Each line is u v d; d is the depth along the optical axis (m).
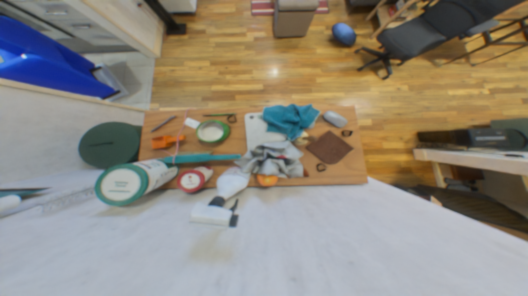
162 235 0.241
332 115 0.442
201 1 1.562
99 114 0.891
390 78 1.369
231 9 1.538
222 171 0.441
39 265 0.189
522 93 1.328
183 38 1.474
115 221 0.285
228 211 0.206
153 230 0.255
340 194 0.383
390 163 1.219
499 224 0.846
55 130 0.701
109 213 0.316
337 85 1.360
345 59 1.412
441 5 0.945
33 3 0.882
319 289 0.152
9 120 0.576
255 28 1.490
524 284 0.151
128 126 0.788
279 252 0.200
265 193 0.402
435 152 1.080
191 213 0.197
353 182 0.431
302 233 0.237
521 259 0.180
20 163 0.597
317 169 0.436
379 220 0.267
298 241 0.220
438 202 0.998
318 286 0.155
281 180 0.434
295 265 0.180
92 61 1.433
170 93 1.360
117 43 1.274
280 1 1.082
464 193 0.818
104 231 0.255
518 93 1.328
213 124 0.460
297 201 0.350
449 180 1.127
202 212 0.200
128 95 1.360
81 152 0.760
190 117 0.474
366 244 0.211
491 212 0.801
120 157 0.749
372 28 1.477
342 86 1.357
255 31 1.483
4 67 0.773
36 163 0.639
